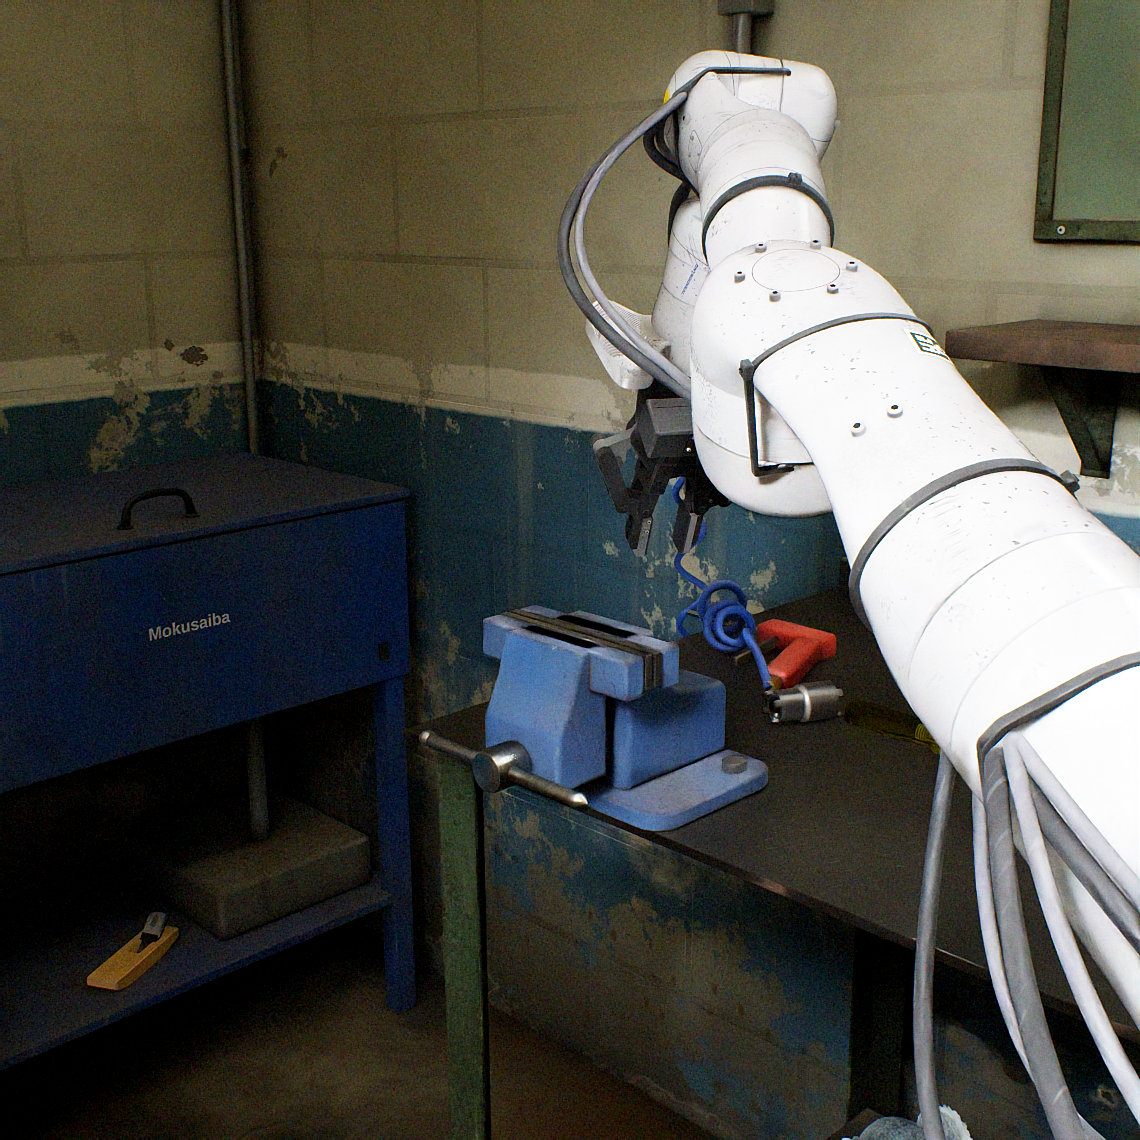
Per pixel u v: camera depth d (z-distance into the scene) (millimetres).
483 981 1245
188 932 2176
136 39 2238
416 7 2040
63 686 1808
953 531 483
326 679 2098
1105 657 427
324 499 2063
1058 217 1409
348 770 2542
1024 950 365
